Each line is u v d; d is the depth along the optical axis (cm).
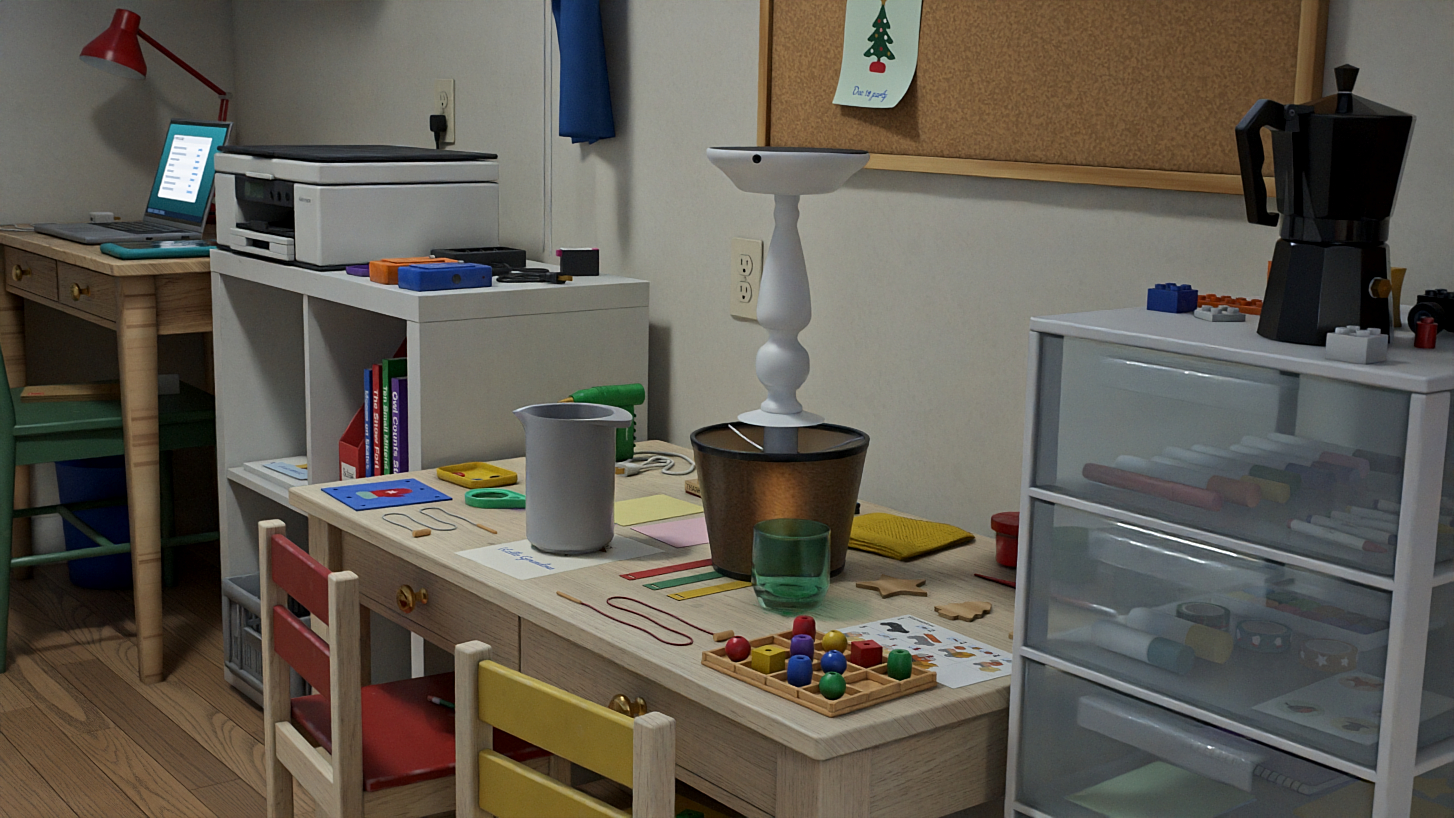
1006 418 209.8
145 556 302.9
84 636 333.2
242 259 285.5
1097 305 196.8
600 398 240.8
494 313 244.5
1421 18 162.2
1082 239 197.7
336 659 188.4
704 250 255.5
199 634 335.8
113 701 298.7
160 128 382.8
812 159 176.4
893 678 154.5
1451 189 161.5
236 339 298.3
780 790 150.4
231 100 391.6
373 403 260.2
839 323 232.8
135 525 301.7
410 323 239.6
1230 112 178.5
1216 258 183.2
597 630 169.3
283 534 209.8
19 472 365.8
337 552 223.6
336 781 191.7
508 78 295.5
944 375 217.7
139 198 382.3
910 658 154.5
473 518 212.2
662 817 147.6
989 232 209.2
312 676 198.6
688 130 255.8
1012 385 208.5
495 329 245.0
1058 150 197.5
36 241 325.8
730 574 187.7
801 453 180.9
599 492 195.3
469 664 164.0
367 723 209.0
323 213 262.7
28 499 367.9
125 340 295.1
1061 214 199.8
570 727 154.8
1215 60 179.4
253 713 294.4
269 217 292.0
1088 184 196.2
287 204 270.8
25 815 251.8
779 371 186.0
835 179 180.9
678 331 262.6
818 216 234.2
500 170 300.6
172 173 350.4
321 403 271.4
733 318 251.4
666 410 267.1
